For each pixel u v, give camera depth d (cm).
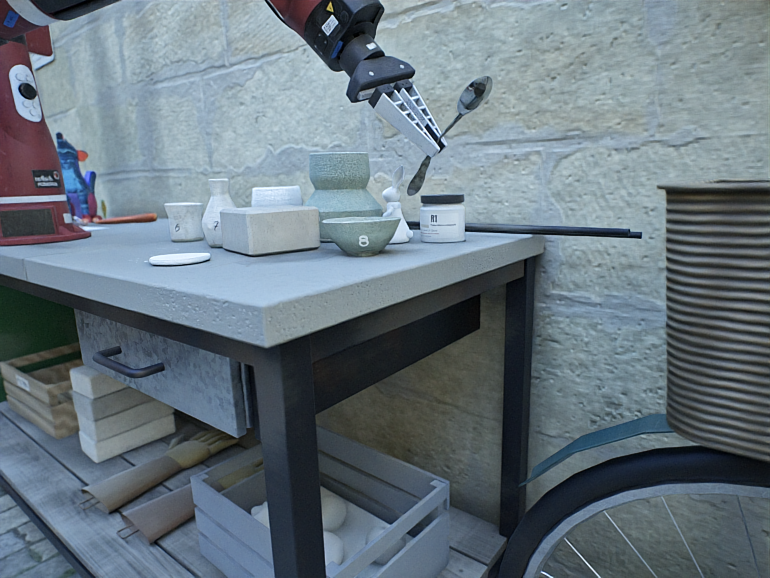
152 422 144.8
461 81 95.5
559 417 96.1
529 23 85.5
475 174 97.6
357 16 59.8
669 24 73.4
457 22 93.7
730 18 68.8
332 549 87.0
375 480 104.6
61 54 200.3
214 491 90.8
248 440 144.9
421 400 117.4
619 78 78.9
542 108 87.2
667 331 38.8
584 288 88.9
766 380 33.9
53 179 102.3
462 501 115.3
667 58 74.4
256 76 131.2
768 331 33.1
